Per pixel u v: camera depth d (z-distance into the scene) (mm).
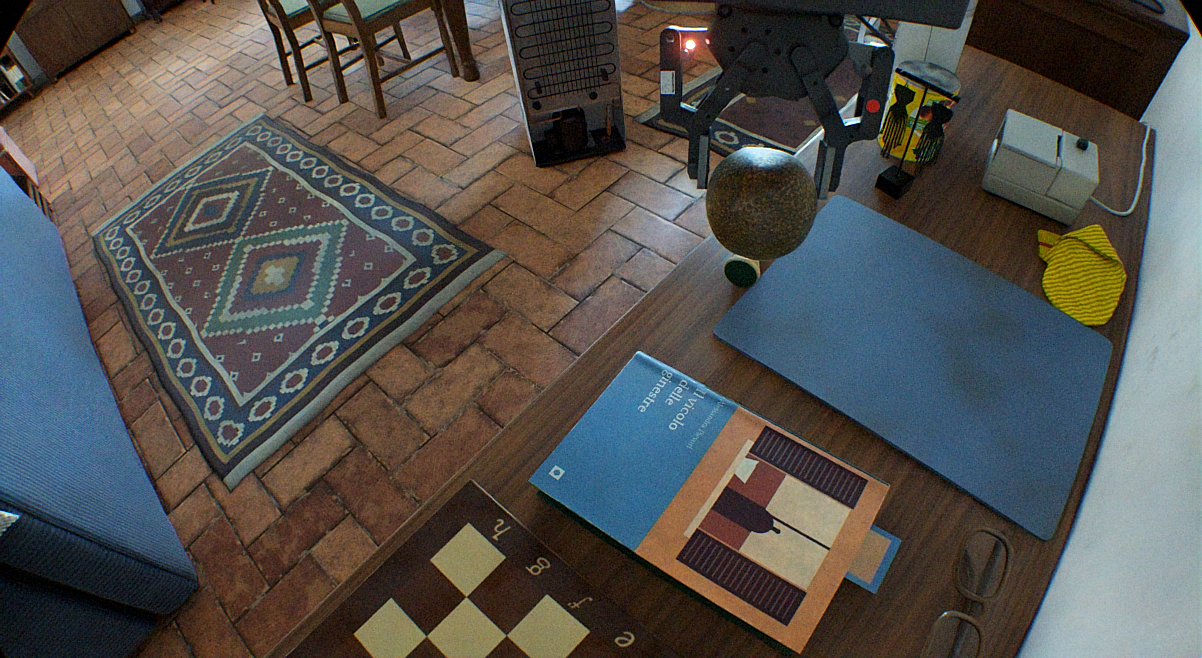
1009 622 328
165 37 3710
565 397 468
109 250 1975
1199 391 277
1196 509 221
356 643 342
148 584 945
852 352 464
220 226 1944
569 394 469
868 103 301
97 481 962
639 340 495
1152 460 297
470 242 1729
